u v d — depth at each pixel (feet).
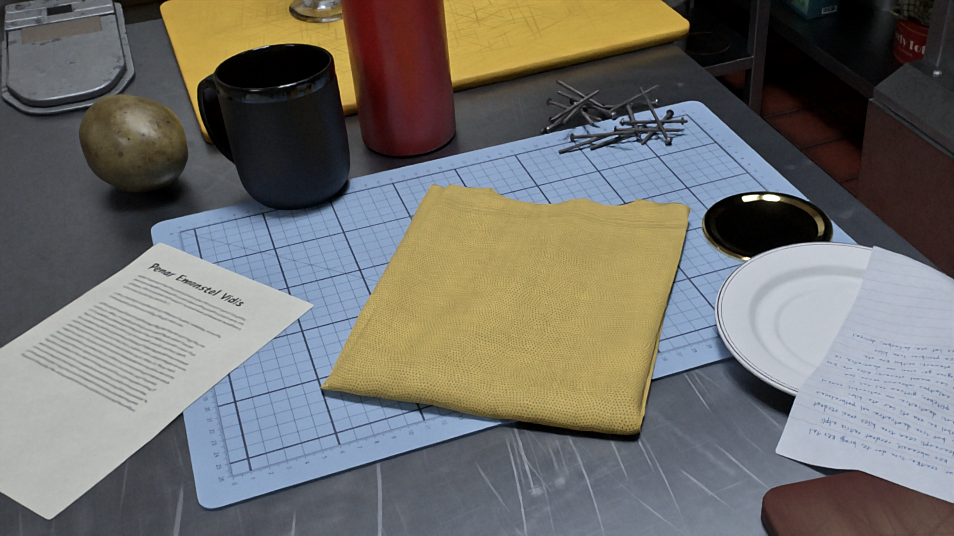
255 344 2.331
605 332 2.253
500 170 2.838
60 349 2.369
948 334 2.167
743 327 2.211
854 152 8.428
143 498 2.016
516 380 2.132
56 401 2.236
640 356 2.174
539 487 1.978
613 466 2.008
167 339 2.363
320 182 2.687
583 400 2.077
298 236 2.650
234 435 2.120
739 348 2.155
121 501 2.014
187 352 2.323
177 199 2.828
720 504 1.924
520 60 3.264
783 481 1.958
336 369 2.196
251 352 2.311
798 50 9.845
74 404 2.226
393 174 2.853
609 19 3.455
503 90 3.205
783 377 2.092
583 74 3.255
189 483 2.038
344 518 1.948
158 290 2.505
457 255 2.488
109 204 2.826
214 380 2.246
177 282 2.525
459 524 1.921
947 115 5.474
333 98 2.645
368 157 2.944
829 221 2.551
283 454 2.072
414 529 1.918
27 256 2.659
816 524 1.829
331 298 2.447
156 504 2.003
